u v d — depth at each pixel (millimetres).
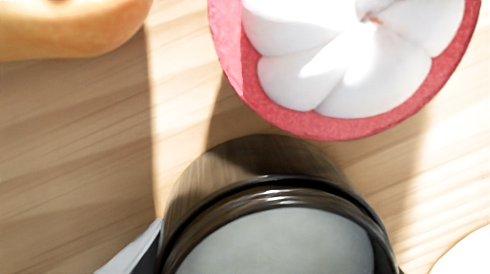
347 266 104
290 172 91
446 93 121
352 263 103
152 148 116
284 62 73
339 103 76
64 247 124
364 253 103
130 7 66
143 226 125
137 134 114
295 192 87
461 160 131
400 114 89
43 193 117
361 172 128
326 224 98
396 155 127
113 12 63
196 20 105
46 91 107
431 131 125
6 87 105
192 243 84
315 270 103
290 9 66
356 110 77
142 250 99
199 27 106
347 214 86
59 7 60
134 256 96
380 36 70
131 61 107
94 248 126
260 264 100
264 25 70
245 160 100
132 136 114
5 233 120
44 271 126
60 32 62
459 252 139
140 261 97
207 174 101
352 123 88
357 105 76
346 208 86
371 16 71
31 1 59
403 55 70
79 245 125
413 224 137
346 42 69
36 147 112
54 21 60
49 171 115
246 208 83
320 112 83
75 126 111
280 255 100
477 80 121
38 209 119
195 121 115
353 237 100
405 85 73
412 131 125
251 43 80
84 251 125
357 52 71
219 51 79
